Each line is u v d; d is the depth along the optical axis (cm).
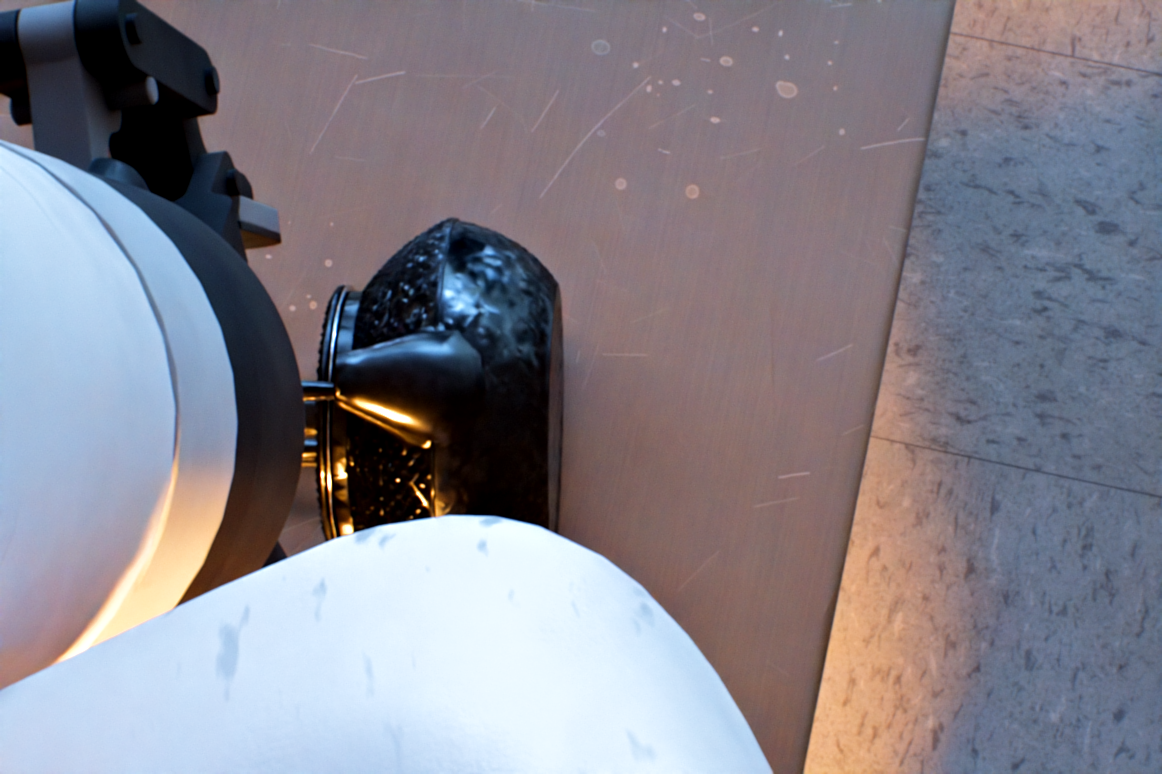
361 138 76.9
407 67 77.3
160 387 27.7
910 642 164.6
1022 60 172.2
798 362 75.2
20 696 20.1
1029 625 164.6
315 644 18.7
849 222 76.0
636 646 19.3
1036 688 163.8
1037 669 164.0
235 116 77.1
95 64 37.8
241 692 18.6
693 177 76.4
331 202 76.5
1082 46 172.3
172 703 18.8
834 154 76.5
